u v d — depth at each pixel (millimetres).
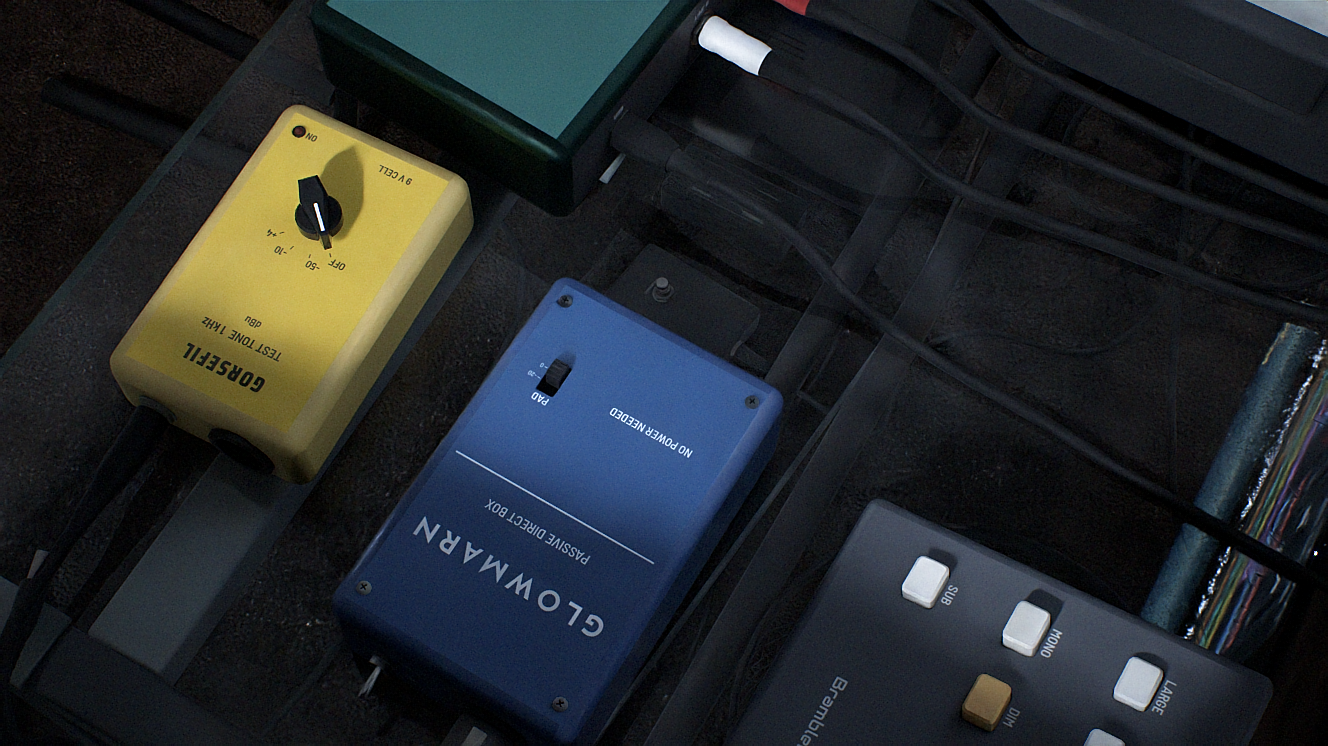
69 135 1534
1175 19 619
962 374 616
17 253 1486
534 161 609
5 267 1480
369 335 588
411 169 612
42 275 1478
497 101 607
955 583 547
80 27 1580
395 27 619
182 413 583
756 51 638
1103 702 523
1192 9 612
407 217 604
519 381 567
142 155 1527
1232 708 517
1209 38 618
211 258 596
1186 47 628
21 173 1517
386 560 541
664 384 567
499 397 564
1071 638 534
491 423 560
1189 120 657
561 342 573
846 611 548
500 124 606
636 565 542
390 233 602
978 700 522
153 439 585
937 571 546
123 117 1511
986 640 537
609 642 532
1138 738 516
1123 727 518
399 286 596
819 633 545
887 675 536
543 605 536
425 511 548
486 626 533
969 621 541
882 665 537
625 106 624
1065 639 534
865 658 539
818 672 539
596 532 546
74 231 1495
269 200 606
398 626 533
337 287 593
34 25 1580
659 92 647
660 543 545
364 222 603
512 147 611
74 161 1523
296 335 585
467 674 527
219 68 1565
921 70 645
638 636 537
